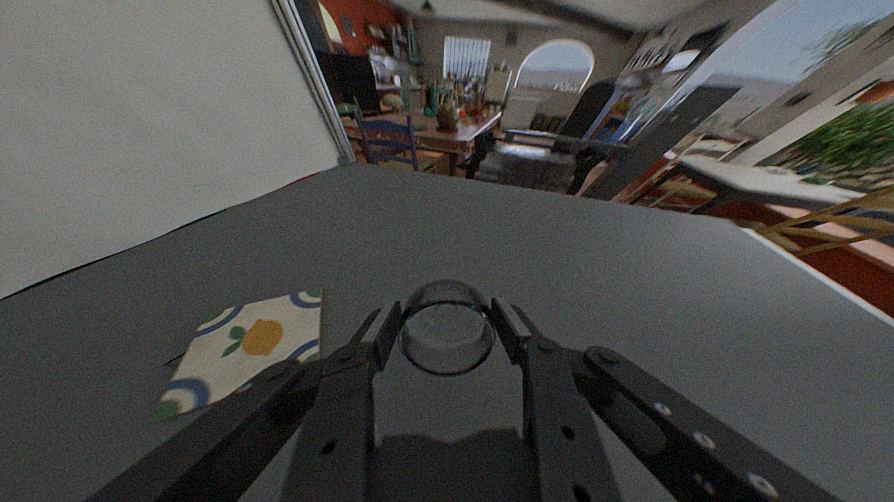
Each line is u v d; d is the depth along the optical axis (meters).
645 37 3.958
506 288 0.297
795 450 0.179
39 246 0.239
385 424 0.171
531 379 0.051
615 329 0.258
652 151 0.753
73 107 0.231
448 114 1.255
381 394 0.187
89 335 0.206
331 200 0.458
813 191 0.997
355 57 2.444
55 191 0.235
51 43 0.209
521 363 0.071
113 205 0.276
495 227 0.424
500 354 0.223
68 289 0.242
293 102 0.448
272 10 0.368
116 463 0.143
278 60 0.395
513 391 0.197
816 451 0.179
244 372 0.186
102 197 0.266
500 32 4.394
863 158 2.755
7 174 0.209
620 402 0.059
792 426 0.192
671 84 2.712
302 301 0.248
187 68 0.298
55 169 0.233
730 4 2.262
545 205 0.526
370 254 0.331
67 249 0.256
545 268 0.338
